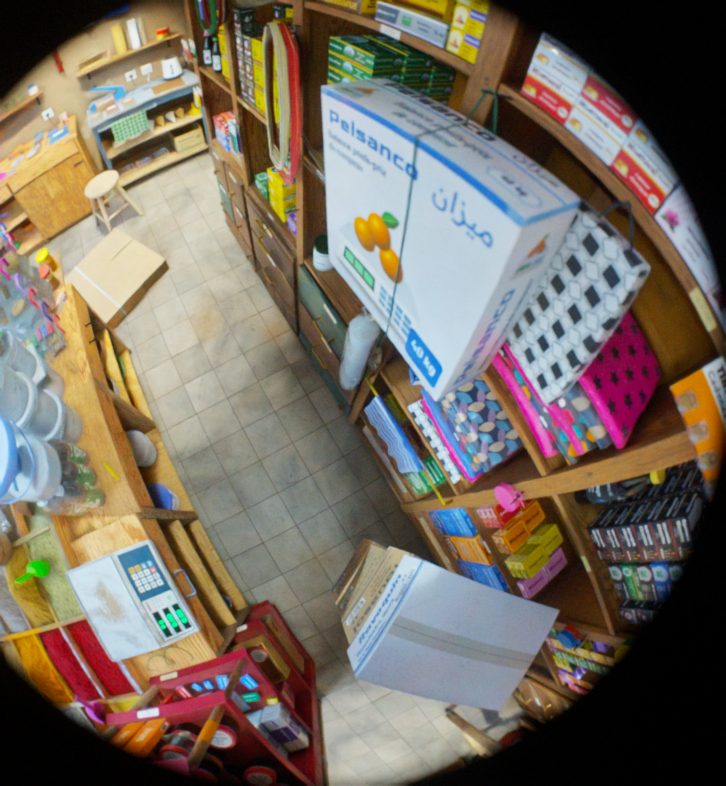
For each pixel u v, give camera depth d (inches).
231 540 72.90
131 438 69.55
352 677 61.91
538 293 17.82
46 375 44.85
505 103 15.22
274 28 21.01
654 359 20.00
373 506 76.05
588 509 24.70
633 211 10.56
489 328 18.73
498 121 16.65
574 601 32.15
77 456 43.48
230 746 19.62
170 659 36.02
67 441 45.29
